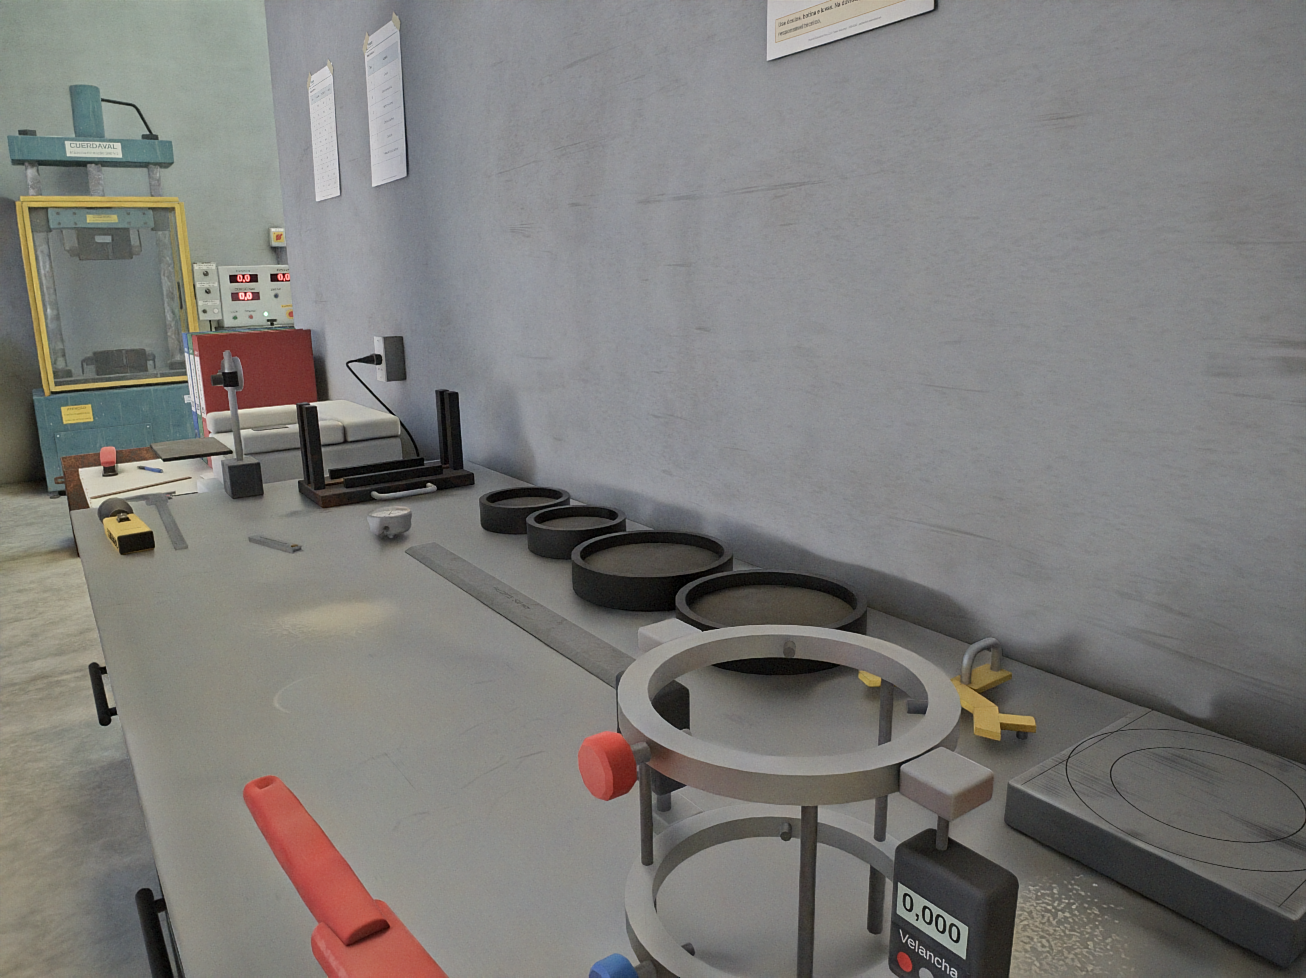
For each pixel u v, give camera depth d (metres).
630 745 0.361
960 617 0.840
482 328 1.603
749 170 0.984
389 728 0.685
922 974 0.320
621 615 0.907
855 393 0.907
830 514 0.961
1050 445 0.739
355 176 2.045
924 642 0.822
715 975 0.358
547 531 1.089
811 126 0.901
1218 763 0.548
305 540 1.197
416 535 1.209
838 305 0.908
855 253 0.879
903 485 0.874
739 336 1.039
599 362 1.297
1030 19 0.695
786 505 1.016
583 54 1.215
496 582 0.995
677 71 1.058
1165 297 0.645
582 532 1.082
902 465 0.871
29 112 5.609
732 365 1.057
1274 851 0.461
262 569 1.078
